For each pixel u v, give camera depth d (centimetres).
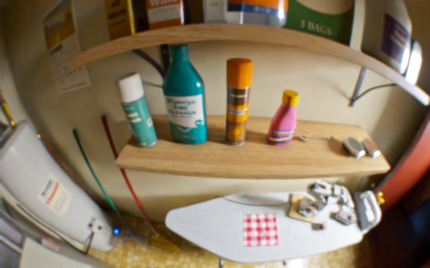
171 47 26.6
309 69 38.2
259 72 41.5
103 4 27.0
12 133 33.7
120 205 132.2
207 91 47.3
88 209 92.9
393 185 48.5
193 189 88.0
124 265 105.2
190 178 80.3
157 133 46.1
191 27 16.0
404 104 33.8
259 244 57.8
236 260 53.3
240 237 61.2
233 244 58.9
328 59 34.7
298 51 35.3
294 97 31.0
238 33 16.1
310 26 21.2
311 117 49.2
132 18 21.2
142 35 16.6
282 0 13.8
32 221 53.6
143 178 86.5
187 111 34.7
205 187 85.1
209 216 69.8
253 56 38.6
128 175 86.9
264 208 71.4
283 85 43.1
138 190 99.2
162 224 144.7
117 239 125.6
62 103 52.9
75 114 57.3
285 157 37.5
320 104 45.2
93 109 54.8
